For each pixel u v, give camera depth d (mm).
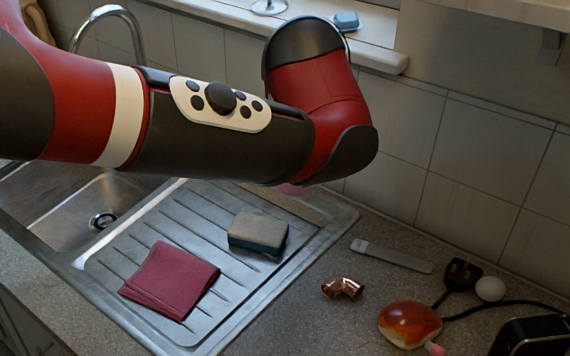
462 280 989
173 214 1264
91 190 1624
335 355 962
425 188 1045
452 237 1063
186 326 1056
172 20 1296
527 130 850
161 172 523
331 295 1041
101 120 462
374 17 1020
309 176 597
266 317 1037
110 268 1186
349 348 966
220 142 514
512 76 829
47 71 441
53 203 1592
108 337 1069
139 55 1326
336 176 614
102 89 461
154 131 482
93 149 476
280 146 544
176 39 1323
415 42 908
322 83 631
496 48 823
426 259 1059
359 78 1016
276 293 1063
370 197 1158
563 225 892
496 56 830
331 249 1114
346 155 590
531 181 890
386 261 1072
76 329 1095
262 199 1246
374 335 974
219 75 1285
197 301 1093
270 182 586
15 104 428
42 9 1696
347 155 591
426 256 1064
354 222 1147
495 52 828
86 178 1634
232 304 1074
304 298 1049
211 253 1168
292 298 1054
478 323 954
